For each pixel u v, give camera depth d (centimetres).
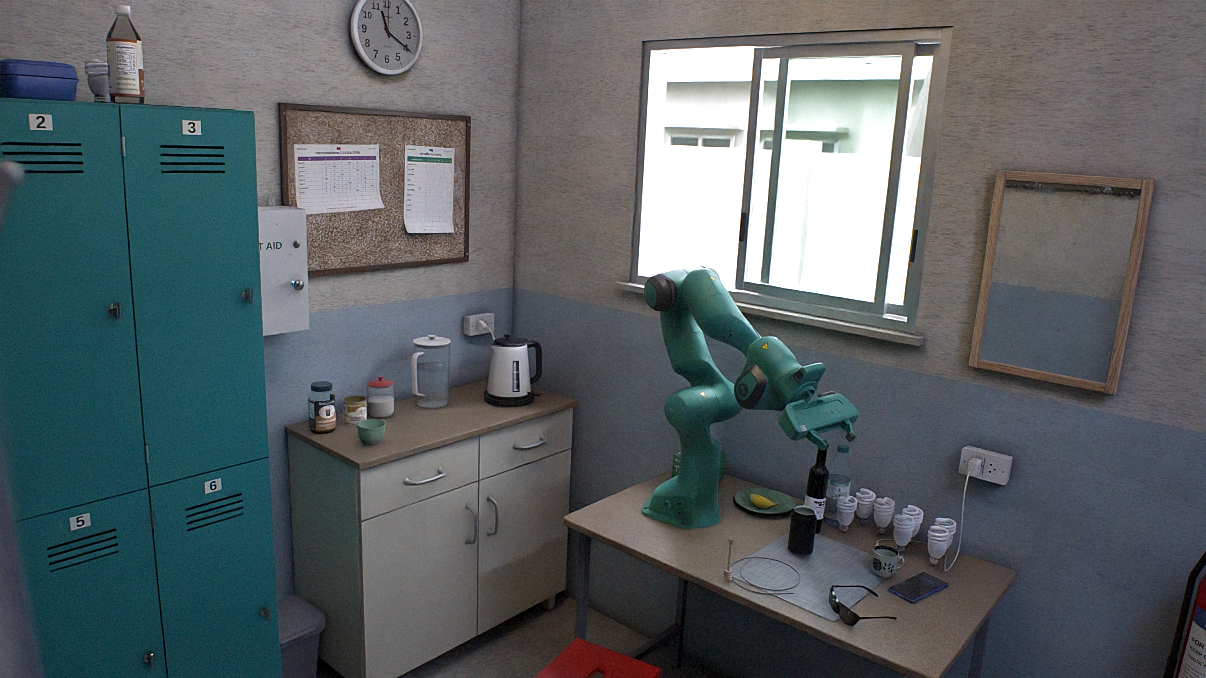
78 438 171.3
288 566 268.2
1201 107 172.3
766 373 193.6
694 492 226.0
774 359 192.3
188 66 216.4
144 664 190.7
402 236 277.6
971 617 186.8
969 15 200.6
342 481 240.3
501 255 315.4
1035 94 193.5
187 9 213.4
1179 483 184.7
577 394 307.8
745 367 199.3
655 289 218.0
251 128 187.9
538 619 309.7
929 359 219.5
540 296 313.5
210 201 183.8
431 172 281.6
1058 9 187.6
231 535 202.4
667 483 232.9
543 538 300.8
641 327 283.2
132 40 178.7
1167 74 175.5
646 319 281.3
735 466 265.6
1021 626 212.6
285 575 267.9
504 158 307.5
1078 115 188.2
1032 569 209.0
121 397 176.6
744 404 197.5
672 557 209.3
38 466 166.2
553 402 295.3
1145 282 184.0
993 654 218.5
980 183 204.7
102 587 180.3
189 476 191.5
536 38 296.6
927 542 223.7
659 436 284.7
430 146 279.5
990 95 200.2
